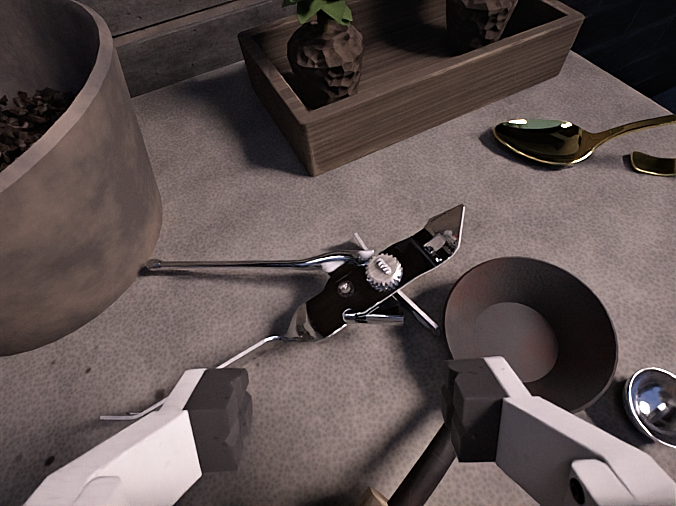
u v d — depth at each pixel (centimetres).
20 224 12.8
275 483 15.5
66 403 17.8
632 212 21.7
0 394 18.2
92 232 16.3
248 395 9.7
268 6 31.9
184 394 8.2
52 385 18.3
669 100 75.3
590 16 52.6
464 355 16.5
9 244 12.9
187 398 8.1
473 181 23.7
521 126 25.4
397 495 12.9
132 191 18.4
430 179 24.0
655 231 20.9
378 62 29.8
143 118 29.2
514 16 29.3
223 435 8.0
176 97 30.4
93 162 14.8
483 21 26.2
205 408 7.8
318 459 15.9
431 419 16.5
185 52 31.6
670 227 21.0
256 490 15.4
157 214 22.4
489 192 23.1
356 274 17.6
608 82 28.2
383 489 15.2
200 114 29.0
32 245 13.8
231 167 25.7
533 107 27.1
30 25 20.2
